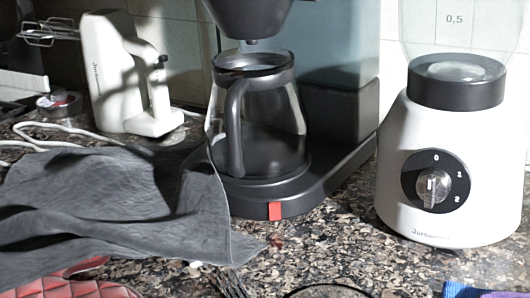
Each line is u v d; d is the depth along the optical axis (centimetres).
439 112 59.4
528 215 68.7
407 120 61.2
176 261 62.9
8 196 76.2
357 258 62.3
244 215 68.7
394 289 57.6
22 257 59.1
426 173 58.2
